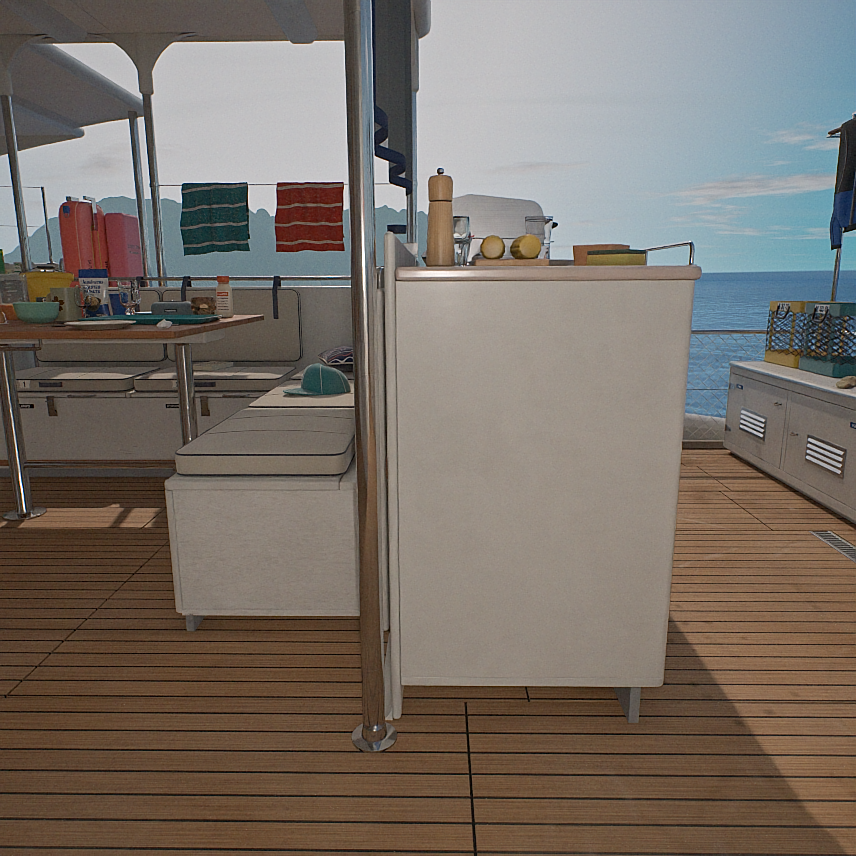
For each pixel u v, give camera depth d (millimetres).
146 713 1372
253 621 1745
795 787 1164
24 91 4108
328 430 1852
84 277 2531
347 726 1329
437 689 1449
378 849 1040
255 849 1040
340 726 1329
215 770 1210
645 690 1442
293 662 1555
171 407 2955
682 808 1118
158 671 1521
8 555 2178
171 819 1100
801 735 1297
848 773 1196
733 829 1075
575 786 1168
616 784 1172
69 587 1945
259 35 3199
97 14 2944
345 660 1562
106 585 1957
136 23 3047
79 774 1202
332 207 3319
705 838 1058
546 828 1078
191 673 1512
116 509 2620
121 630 1702
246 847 1044
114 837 1064
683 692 1435
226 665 1543
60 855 1031
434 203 1220
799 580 1971
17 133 5242
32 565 2099
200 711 1377
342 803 1132
